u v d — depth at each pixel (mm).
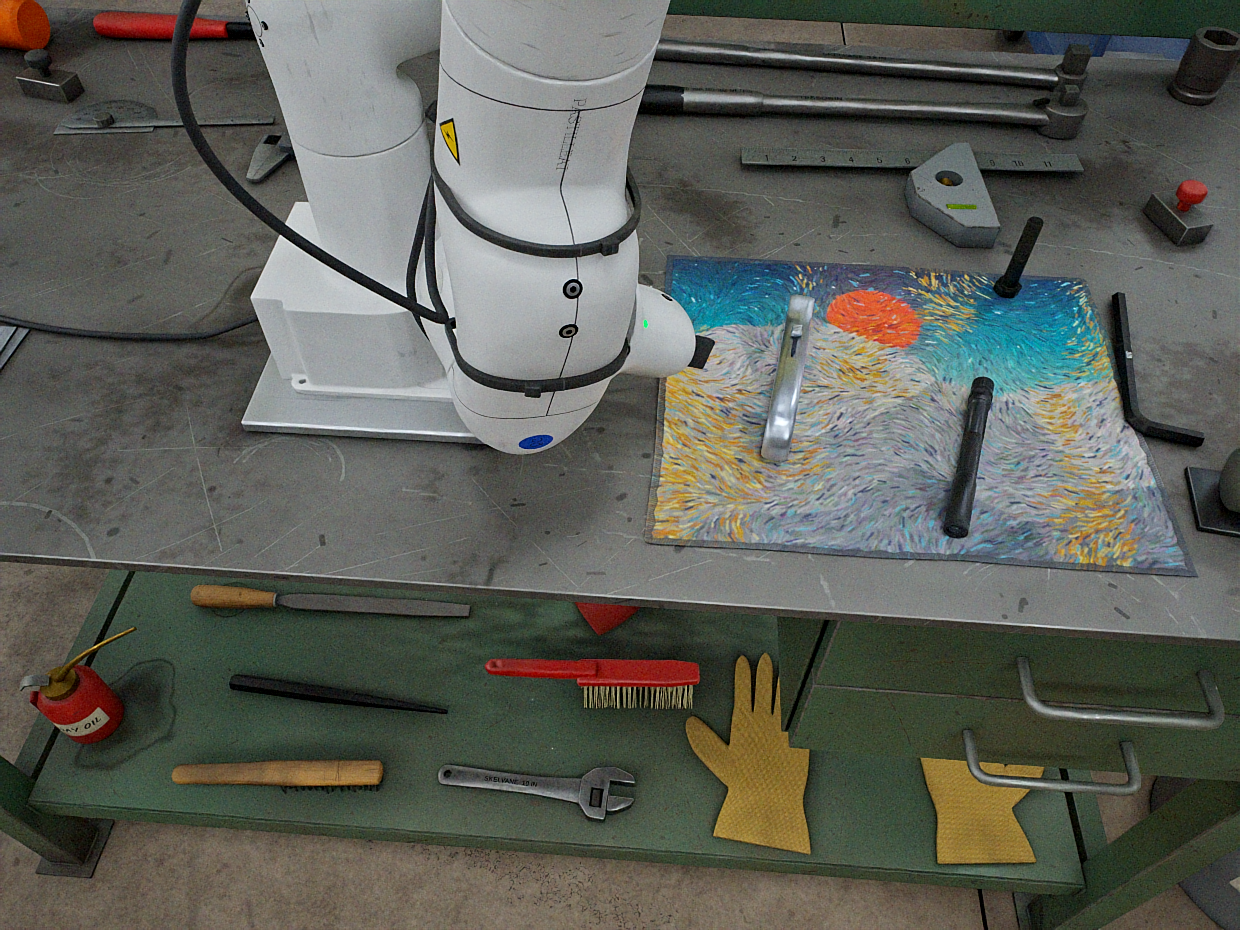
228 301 724
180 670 1288
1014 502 608
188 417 648
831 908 1291
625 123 355
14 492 605
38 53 879
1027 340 706
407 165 549
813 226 793
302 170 553
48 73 893
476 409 440
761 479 618
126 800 1175
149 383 668
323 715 1249
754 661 1307
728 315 719
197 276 742
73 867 1307
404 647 1314
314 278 612
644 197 816
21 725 1443
